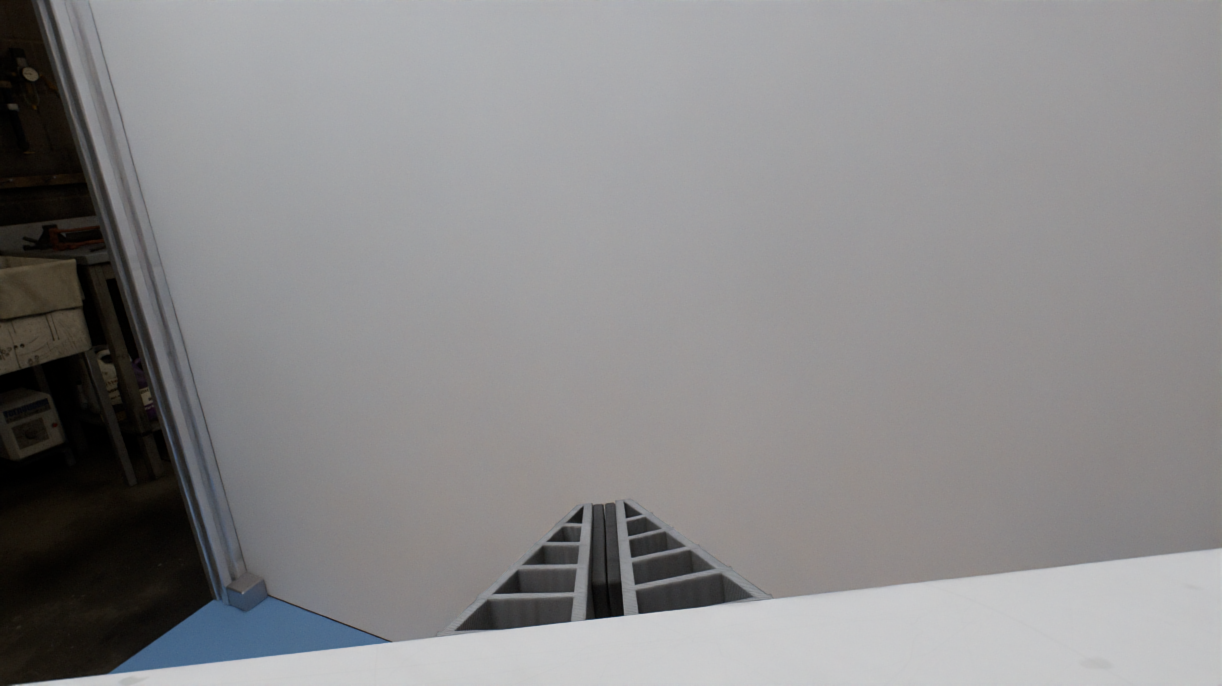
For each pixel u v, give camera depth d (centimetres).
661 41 34.4
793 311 35.8
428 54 40.9
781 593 41.9
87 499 228.5
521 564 8.6
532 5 36.9
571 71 37.1
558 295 42.3
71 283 211.8
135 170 57.8
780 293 35.8
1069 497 32.6
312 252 51.2
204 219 55.8
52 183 249.2
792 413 37.7
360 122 45.0
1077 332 30.2
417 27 40.6
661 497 43.7
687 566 8.4
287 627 66.3
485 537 52.8
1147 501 31.2
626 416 42.9
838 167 32.5
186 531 205.2
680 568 8.4
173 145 54.5
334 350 53.7
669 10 33.7
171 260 59.7
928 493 35.7
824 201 33.3
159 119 54.3
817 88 31.8
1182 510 30.6
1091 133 27.7
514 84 38.9
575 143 38.4
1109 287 29.2
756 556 41.9
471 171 42.2
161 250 59.9
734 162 34.7
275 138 49.0
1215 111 25.8
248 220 53.3
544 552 9.3
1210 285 27.6
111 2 52.3
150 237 59.3
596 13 35.4
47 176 247.6
